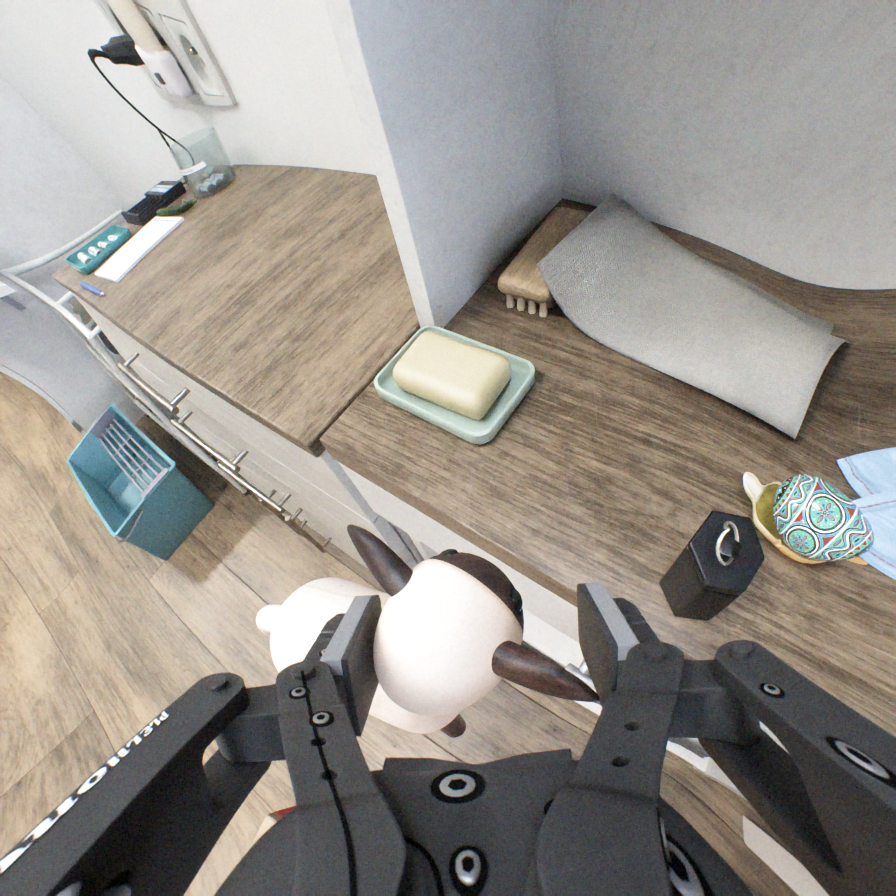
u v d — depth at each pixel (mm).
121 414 1384
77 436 1751
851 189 305
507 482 305
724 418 301
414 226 311
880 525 239
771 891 771
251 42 519
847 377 297
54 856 62
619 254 381
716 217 371
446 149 300
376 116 244
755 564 195
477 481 310
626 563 264
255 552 1312
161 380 722
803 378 271
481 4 256
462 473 315
